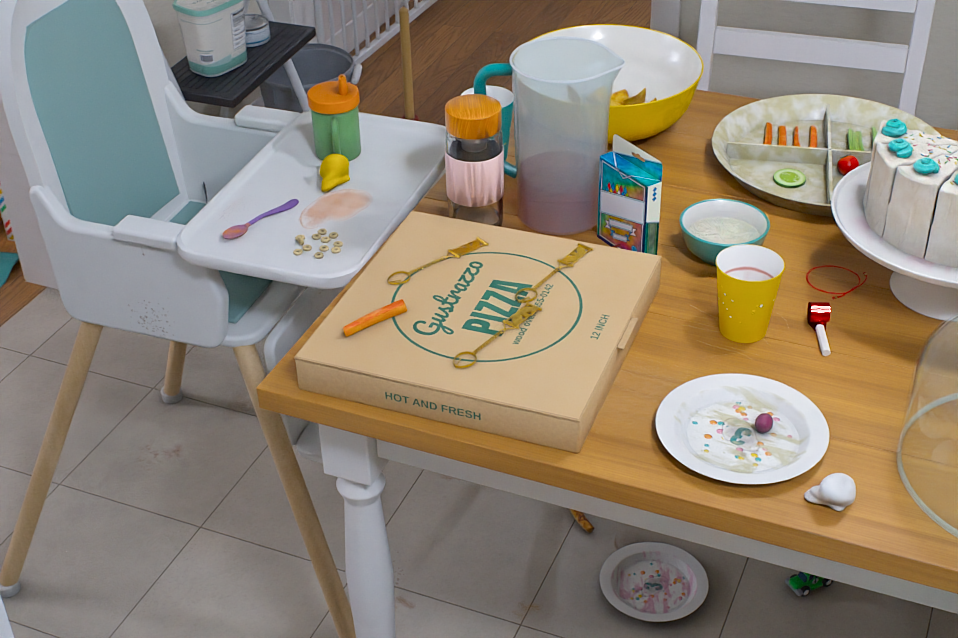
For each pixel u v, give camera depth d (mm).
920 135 1573
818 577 2268
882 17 2962
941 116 3030
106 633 2238
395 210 1912
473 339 1530
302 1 3595
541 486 1542
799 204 1795
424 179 1952
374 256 1759
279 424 1993
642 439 1455
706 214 1763
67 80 1949
